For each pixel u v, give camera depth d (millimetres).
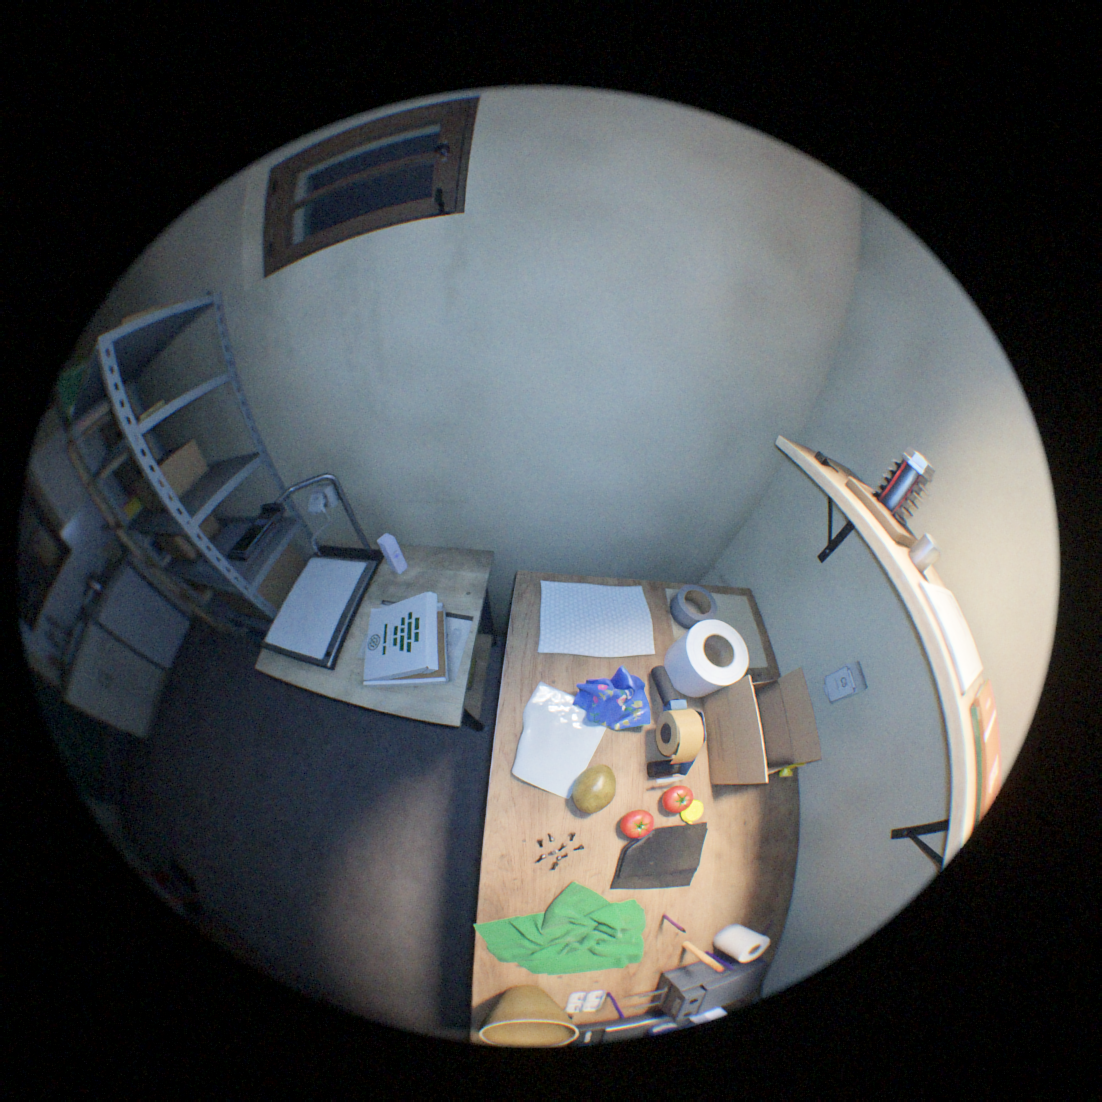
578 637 608
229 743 821
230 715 940
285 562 909
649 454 643
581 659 577
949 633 81
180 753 589
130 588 628
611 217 204
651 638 612
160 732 585
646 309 365
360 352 441
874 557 315
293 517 860
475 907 550
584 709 501
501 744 451
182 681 931
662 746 397
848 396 311
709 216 148
